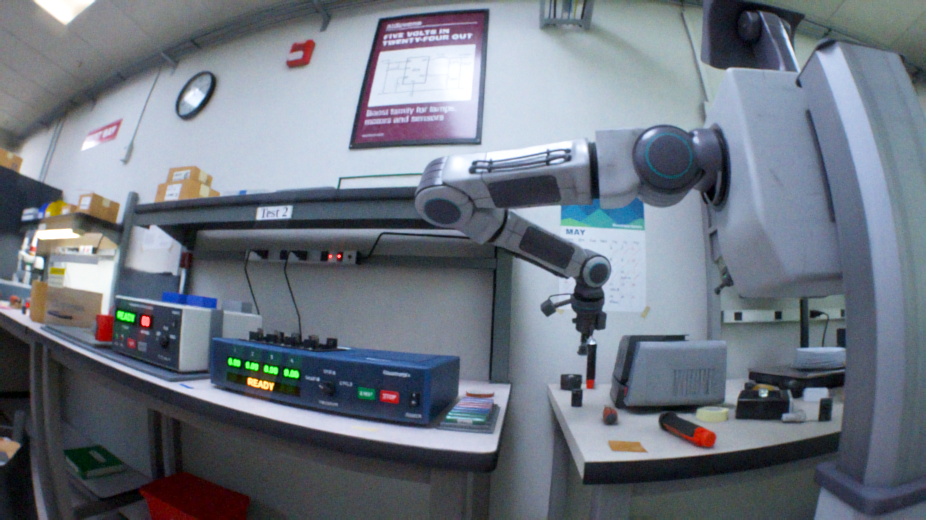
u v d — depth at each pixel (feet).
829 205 0.989
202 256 4.371
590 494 3.580
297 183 4.634
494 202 1.830
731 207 1.358
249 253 3.815
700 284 3.889
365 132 4.648
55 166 5.903
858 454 0.653
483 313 4.080
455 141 4.457
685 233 4.014
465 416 1.885
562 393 3.164
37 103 5.931
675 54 4.476
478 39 4.775
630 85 4.435
